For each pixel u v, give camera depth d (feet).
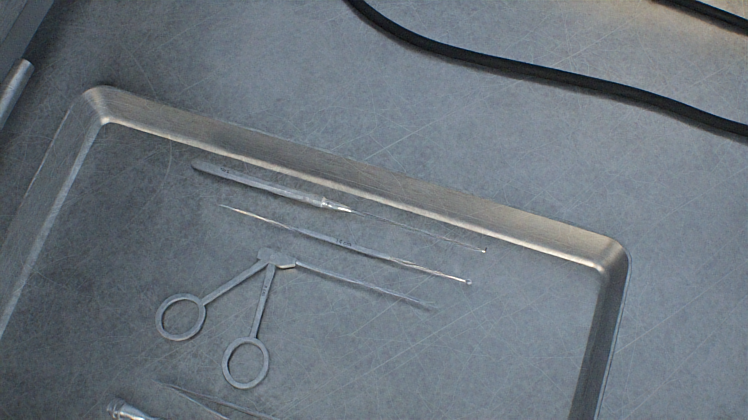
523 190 1.450
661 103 1.501
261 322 1.353
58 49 1.571
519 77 1.542
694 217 1.430
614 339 1.250
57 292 1.371
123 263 1.393
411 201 1.424
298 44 1.570
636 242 1.411
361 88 1.531
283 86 1.533
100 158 1.472
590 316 1.357
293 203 1.437
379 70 1.546
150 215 1.428
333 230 1.417
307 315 1.358
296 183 1.452
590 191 1.449
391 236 1.413
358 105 1.516
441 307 1.364
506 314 1.359
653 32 1.587
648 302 1.368
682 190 1.451
